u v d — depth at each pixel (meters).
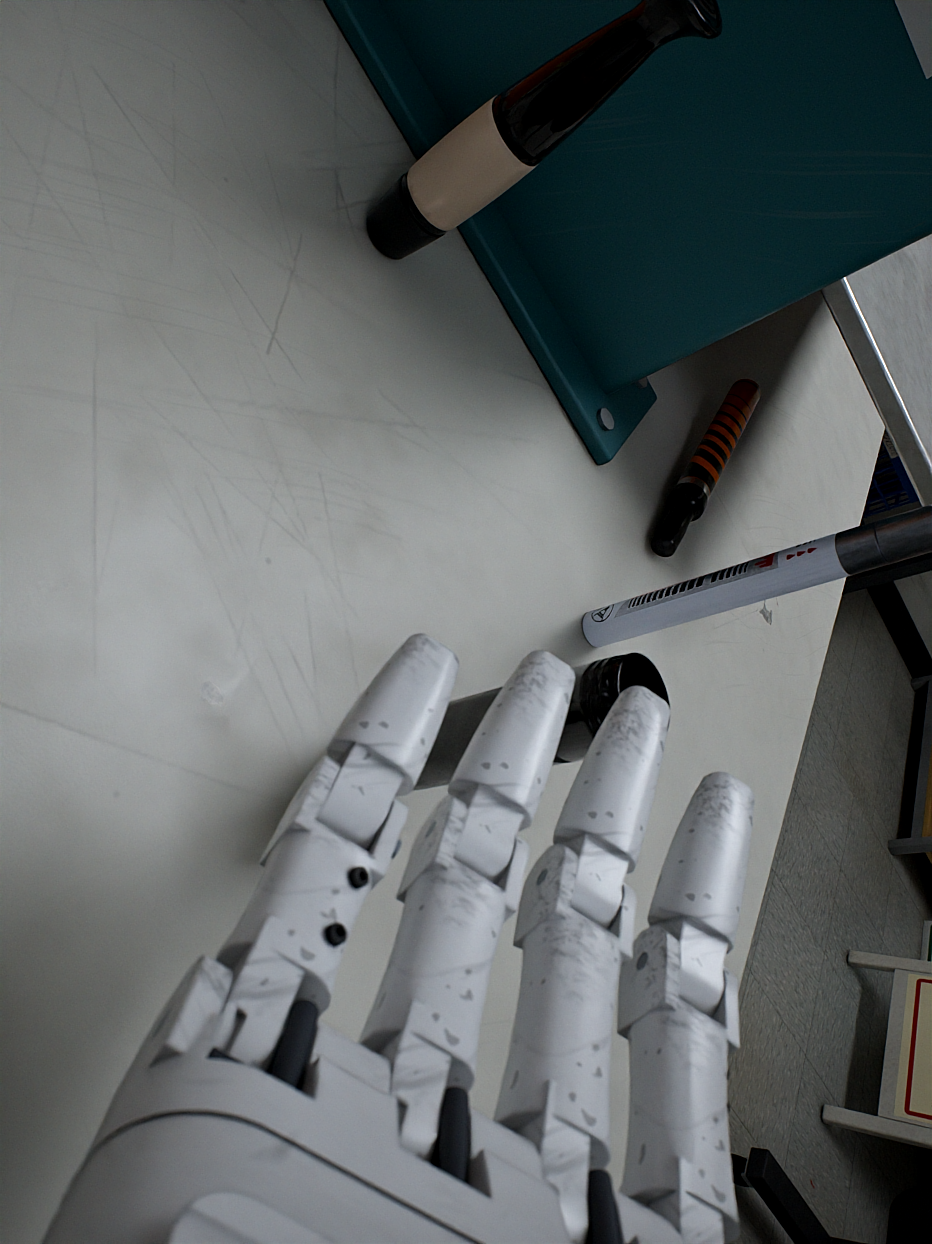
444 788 0.265
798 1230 1.781
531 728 0.144
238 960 0.102
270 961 0.099
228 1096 0.077
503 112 0.263
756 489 0.503
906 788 3.215
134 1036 0.183
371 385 0.288
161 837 0.198
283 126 0.290
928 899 3.086
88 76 0.238
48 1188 0.165
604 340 0.371
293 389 0.262
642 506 0.400
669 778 0.357
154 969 0.189
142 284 0.233
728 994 0.138
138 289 0.232
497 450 0.330
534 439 0.350
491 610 0.303
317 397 0.269
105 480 0.210
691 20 0.230
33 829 0.179
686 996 0.136
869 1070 2.424
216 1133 0.073
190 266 0.246
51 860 0.180
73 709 0.191
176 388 0.232
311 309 0.277
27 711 0.184
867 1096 2.376
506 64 0.328
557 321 0.371
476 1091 0.244
